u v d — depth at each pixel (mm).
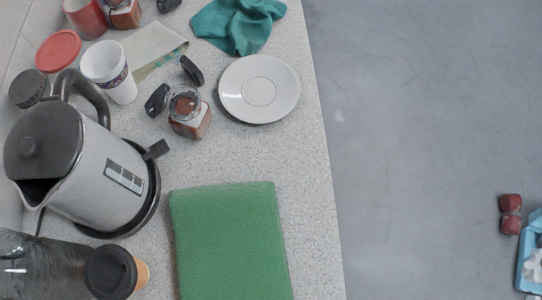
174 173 542
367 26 1777
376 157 1494
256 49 619
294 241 505
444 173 1469
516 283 1253
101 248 384
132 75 610
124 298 375
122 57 486
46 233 499
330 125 1548
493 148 1519
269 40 641
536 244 1298
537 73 1715
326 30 1757
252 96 587
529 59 1753
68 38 529
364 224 1385
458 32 1796
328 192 533
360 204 1416
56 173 312
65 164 315
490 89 1651
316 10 1812
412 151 1507
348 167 1476
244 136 567
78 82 409
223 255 476
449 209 1406
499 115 1591
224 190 499
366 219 1392
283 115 560
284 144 562
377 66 1676
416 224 1383
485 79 1675
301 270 490
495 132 1553
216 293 455
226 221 486
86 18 583
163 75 610
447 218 1391
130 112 582
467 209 1406
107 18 641
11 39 485
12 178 310
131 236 503
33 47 557
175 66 618
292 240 506
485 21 1850
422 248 1345
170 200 485
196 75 567
